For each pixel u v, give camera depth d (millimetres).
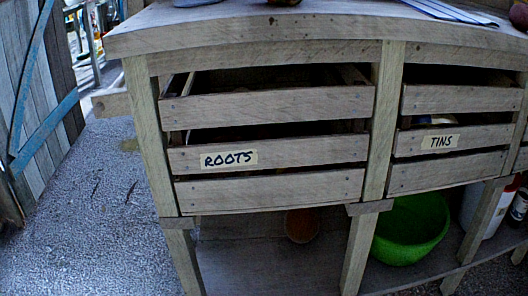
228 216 1084
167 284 1035
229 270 896
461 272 824
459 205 1027
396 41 467
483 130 558
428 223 957
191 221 617
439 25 431
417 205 1013
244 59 474
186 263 685
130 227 1265
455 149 575
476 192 843
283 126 823
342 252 927
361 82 521
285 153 553
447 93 512
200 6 525
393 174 592
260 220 1063
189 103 498
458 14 496
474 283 901
